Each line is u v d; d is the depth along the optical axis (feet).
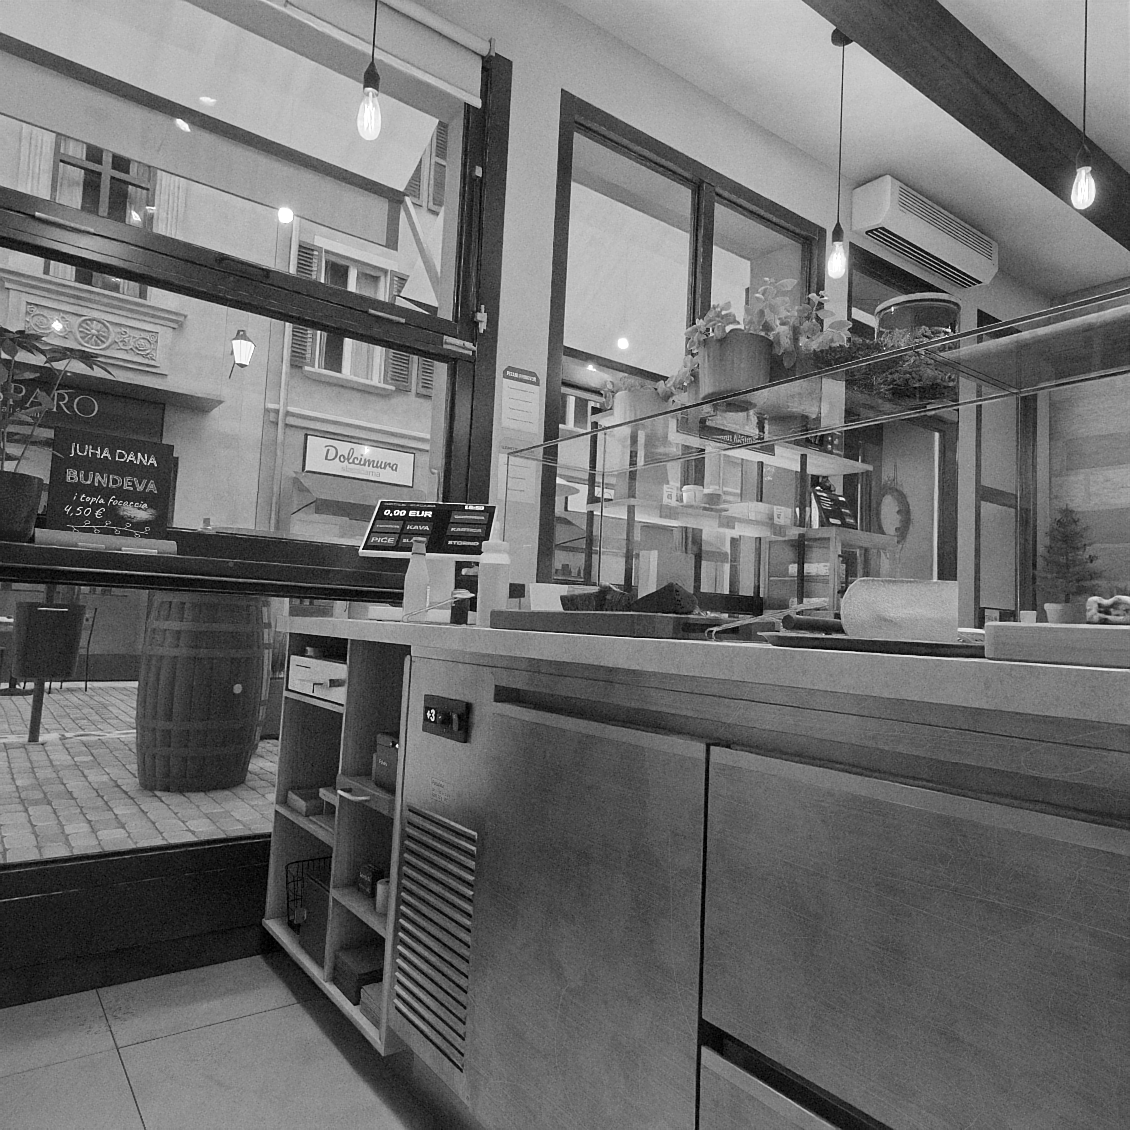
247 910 7.111
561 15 9.532
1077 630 2.264
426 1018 4.720
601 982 3.527
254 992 6.492
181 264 7.019
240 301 7.289
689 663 3.169
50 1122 4.816
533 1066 3.858
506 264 8.944
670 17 9.681
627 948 3.415
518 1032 3.976
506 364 8.886
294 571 6.648
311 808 6.789
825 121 11.471
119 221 6.804
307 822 6.589
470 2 8.797
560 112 9.474
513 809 4.179
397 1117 4.970
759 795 2.935
